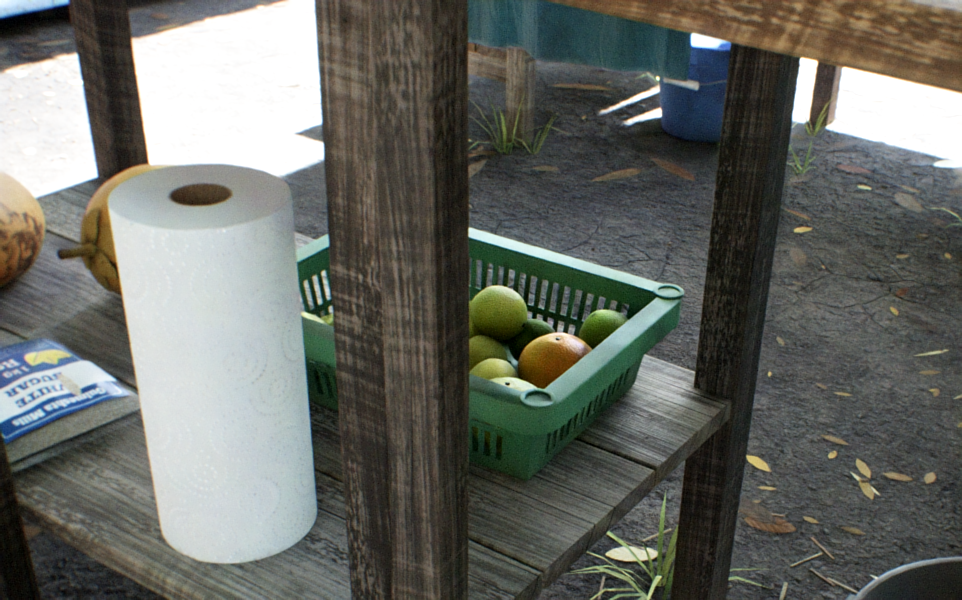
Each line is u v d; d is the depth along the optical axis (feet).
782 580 4.994
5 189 4.242
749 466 5.668
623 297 3.982
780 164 3.700
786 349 6.629
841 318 6.976
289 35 10.905
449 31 1.846
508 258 4.137
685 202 8.260
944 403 6.255
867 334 6.833
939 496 5.562
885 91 10.618
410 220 1.986
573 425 3.831
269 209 2.826
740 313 3.871
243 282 2.817
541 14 4.033
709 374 4.035
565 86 10.161
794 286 7.285
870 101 10.357
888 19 1.557
